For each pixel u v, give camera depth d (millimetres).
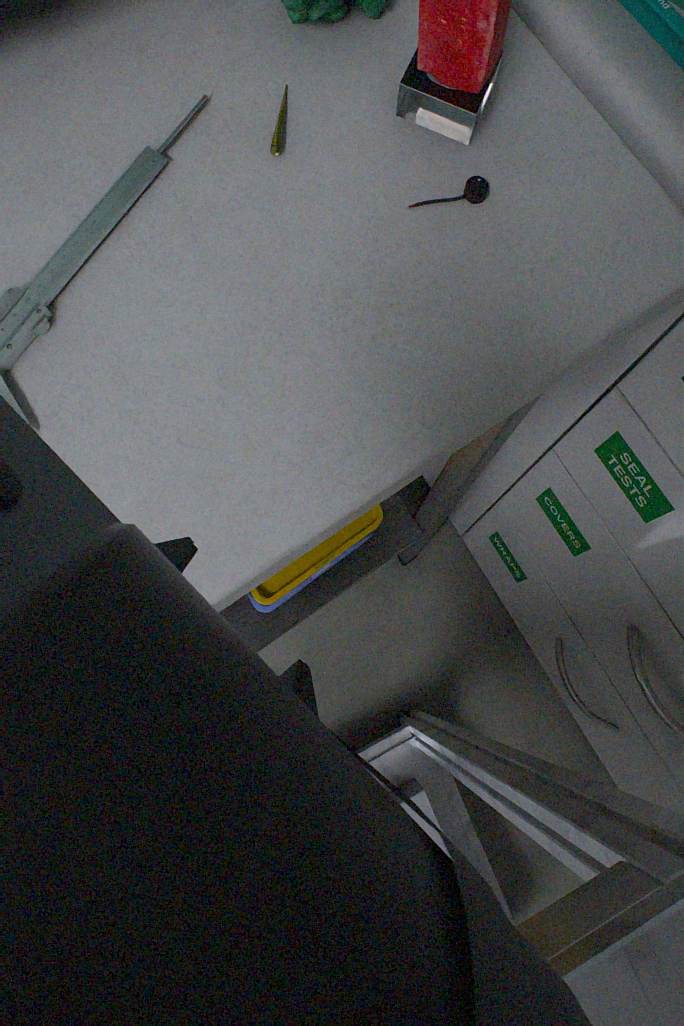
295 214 316
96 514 73
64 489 70
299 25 352
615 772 920
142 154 318
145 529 268
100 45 344
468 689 1104
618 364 478
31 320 287
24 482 65
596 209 321
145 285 302
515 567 885
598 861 319
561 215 320
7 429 68
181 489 273
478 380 292
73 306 298
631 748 821
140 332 295
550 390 582
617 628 692
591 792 347
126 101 333
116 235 309
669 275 311
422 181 323
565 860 359
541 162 329
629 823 301
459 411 287
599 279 309
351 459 279
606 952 212
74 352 291
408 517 919
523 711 1096
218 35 348
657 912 217
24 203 313
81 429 280
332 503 273
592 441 560
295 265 307
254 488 274
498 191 323
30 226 310
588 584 704
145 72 339
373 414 286
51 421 281
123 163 322
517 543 836
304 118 333
